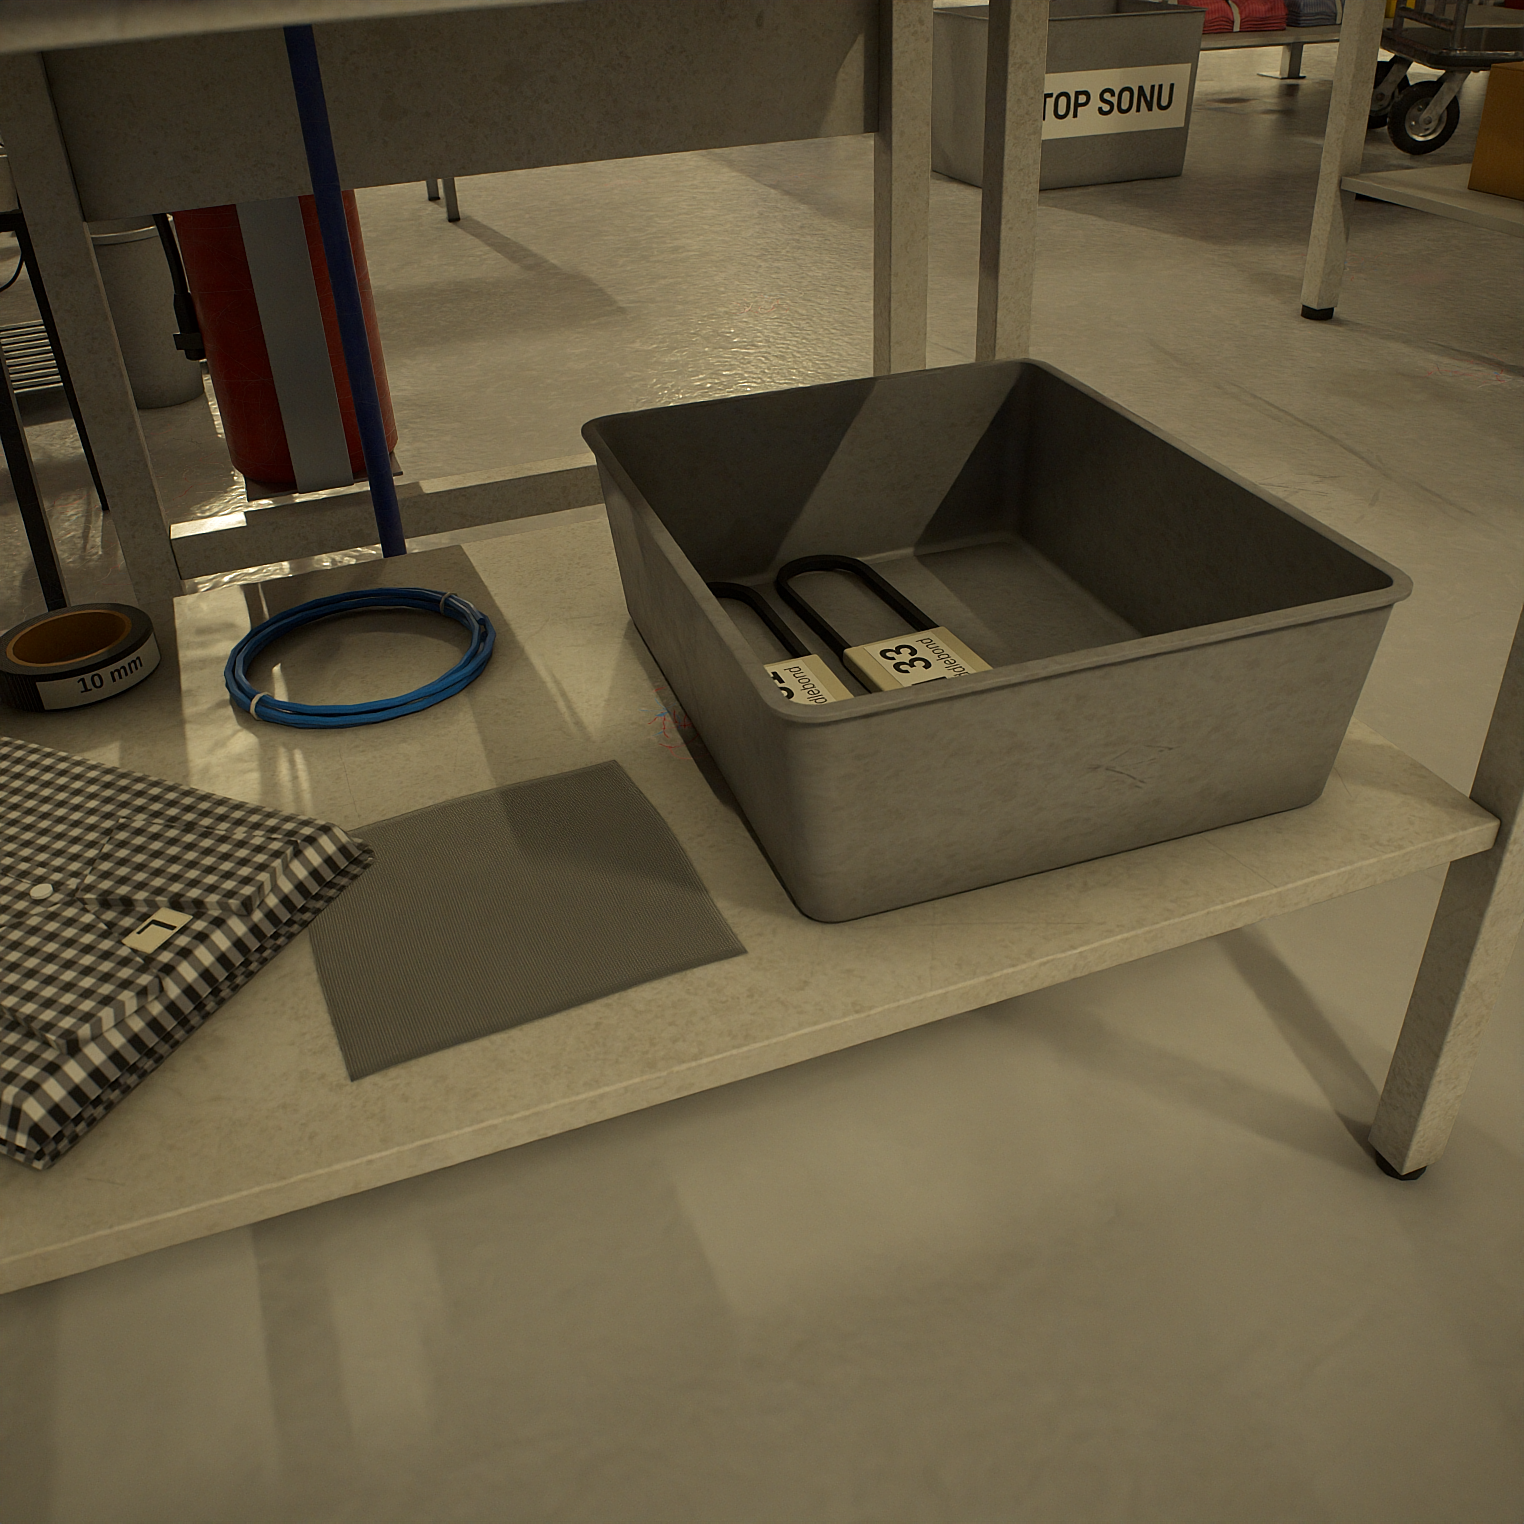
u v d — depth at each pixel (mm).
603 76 1154
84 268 1066
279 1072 643
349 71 1085
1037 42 1067
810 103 1225
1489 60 3750
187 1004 656
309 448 1236
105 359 1104
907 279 1315
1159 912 716
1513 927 817
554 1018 668
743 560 1037
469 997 680
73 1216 576
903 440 1035
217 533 1209
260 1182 589
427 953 709
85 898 693
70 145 1042
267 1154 602
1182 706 702
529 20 1112
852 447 1025
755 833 787
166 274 2334
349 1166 597
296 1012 677
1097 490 973
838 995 674
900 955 696
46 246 1048
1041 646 946
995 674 645
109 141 1050
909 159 1256
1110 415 945
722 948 704
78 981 639
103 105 1036
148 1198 583
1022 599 1006
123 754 884
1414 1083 890
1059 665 651
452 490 1266
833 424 1012
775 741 664
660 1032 657
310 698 934
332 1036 662
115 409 1126
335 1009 676
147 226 2395
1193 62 3625
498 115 1141
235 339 1195
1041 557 1056
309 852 734
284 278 1157
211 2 369
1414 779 807
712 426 984
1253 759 744
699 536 1017
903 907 728
